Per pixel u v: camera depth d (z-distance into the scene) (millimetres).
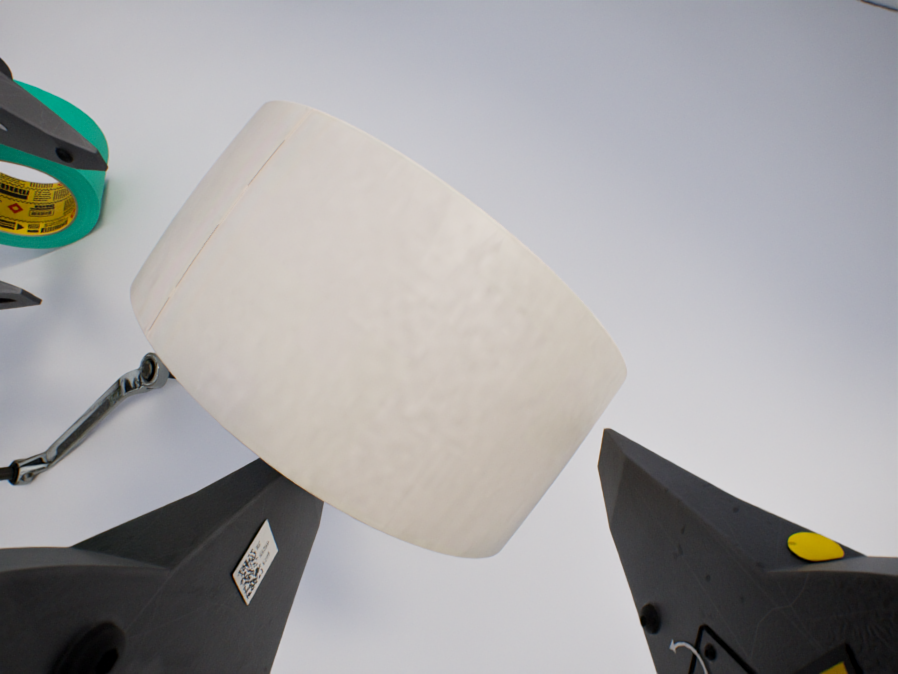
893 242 253
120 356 262
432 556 219
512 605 209
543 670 196
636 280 256
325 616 211
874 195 265
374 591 214
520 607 208
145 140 321
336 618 210
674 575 68
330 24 343
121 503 233
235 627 60
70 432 236
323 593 215
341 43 333
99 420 232
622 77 304
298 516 84
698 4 333
